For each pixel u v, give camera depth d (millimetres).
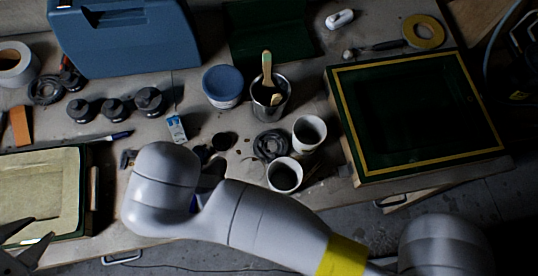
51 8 795
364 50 1116
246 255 1687
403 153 935
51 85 1025
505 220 1834
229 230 330
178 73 1068
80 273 1612
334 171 980
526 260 1762
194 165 361
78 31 848
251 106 1041
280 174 962
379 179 903
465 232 325
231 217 328
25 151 883
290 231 322
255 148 974
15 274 401
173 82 1055
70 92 1021
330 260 310
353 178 958
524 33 1170
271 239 324
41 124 978
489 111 1002
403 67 1041
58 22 815
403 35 1171
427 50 1159
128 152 957
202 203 529
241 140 997
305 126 990
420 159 932
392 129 990
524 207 1868
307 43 1104
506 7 1027
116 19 862
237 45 1084
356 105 982
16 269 405
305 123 973
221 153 979
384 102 1021
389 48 1132
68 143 962
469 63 1214
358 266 306
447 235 324
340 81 1009
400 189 972
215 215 331
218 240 343
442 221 337
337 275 312
